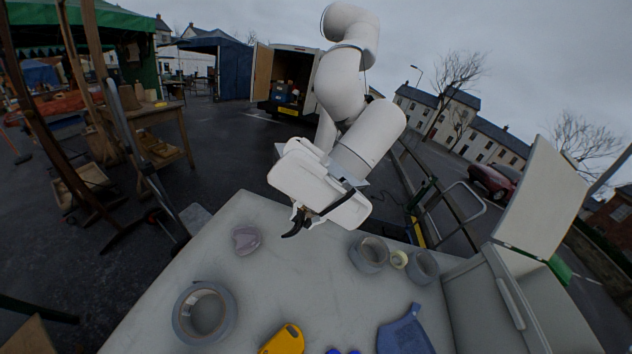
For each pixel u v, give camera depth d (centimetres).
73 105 91.6
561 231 19.1
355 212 26.4
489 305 18.7
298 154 20.5
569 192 16.8
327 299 27.9
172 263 23.6
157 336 13.0
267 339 19.3
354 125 21.2
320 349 19.6
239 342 17.6
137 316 13.6
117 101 27.7
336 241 41.3
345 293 29.7
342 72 17.3
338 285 31.0
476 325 18.8
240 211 40.9
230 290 24.2
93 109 68.2
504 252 24.8
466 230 109.2
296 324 22.6
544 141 17.3
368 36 21.8
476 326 18.7
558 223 19.2
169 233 78.1
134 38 169.1
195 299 19.7
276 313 23.4
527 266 24.4
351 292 30.1
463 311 23.6
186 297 17.6
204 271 25.2
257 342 18.4
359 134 20.0
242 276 27.3
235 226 36.6
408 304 29.1
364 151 19.9
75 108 96.2
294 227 22.9
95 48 29.6
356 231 46.1
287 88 294.6
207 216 107.6
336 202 23.6
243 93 539.5
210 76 753.2
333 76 17.7
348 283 31.8
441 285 34.3
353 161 20.3
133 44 174.4
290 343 18.3
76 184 35.1
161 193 55.0
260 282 27.5
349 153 20.4
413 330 22.3
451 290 30.1
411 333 21.7
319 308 26.0
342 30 25.2
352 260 36.8
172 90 305.3
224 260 28.7
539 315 17.0
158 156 111.3
